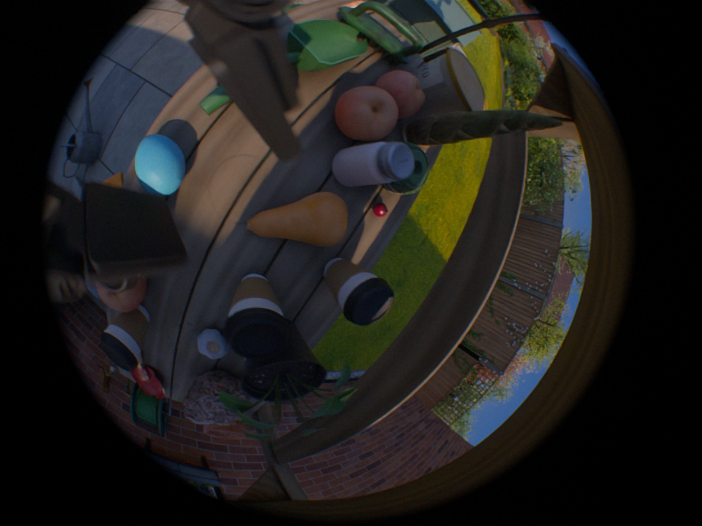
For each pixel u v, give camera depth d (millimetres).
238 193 190
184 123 133
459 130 178
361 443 838
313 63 147
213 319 205
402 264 1725
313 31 136
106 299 64
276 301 174
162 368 159
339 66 194
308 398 1284
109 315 98
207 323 201
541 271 2059
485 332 2530
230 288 209
